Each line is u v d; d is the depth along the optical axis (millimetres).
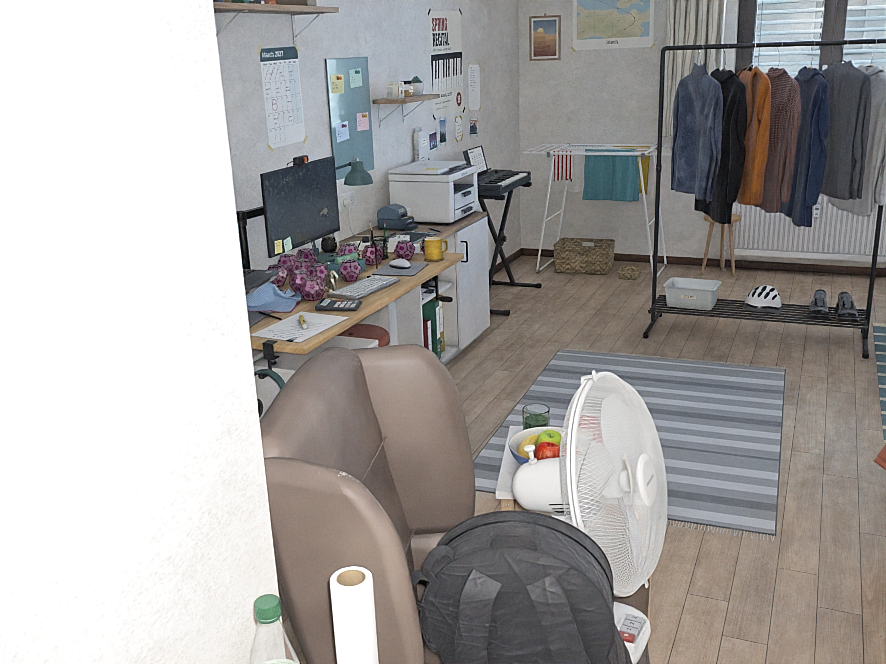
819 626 2596
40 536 876
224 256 1107
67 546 910
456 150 5807
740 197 4826
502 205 6728
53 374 873
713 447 3731
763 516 3185
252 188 3786
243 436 1179
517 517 1521
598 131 6696
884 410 4028
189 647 1112
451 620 1524
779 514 3205
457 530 1557
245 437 1183
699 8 5952
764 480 3440
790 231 6243
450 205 4700
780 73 4582
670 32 6074
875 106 4446
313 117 4179
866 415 3995
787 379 4443
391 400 1949
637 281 6327
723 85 4725
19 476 846
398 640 1437
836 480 3431
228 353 1132
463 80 5810
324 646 1505
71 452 904
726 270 6528
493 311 5681
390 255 4117
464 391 4451
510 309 5783
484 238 5077
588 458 1659
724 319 5412
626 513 1760
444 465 2007
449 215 4714
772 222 6273
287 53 3934
